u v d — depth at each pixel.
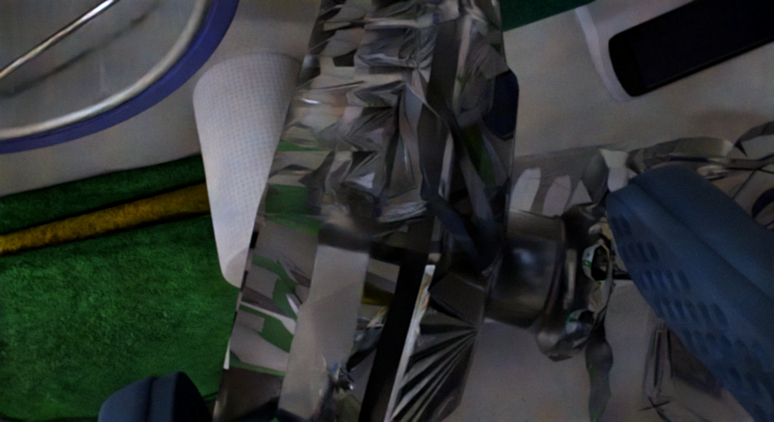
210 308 0.434
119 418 0.122
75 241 0.394
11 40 0.246
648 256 0.120
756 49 0.393
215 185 0.341
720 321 0.103
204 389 0.524
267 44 0.356
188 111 0.380
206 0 0.208
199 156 0.404
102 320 0.425
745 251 0.106
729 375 0.108
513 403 0.632
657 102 0.452
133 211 0.393
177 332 0.455
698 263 0.108
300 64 0.367
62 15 0.248
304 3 0.341
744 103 0.471
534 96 0.425
